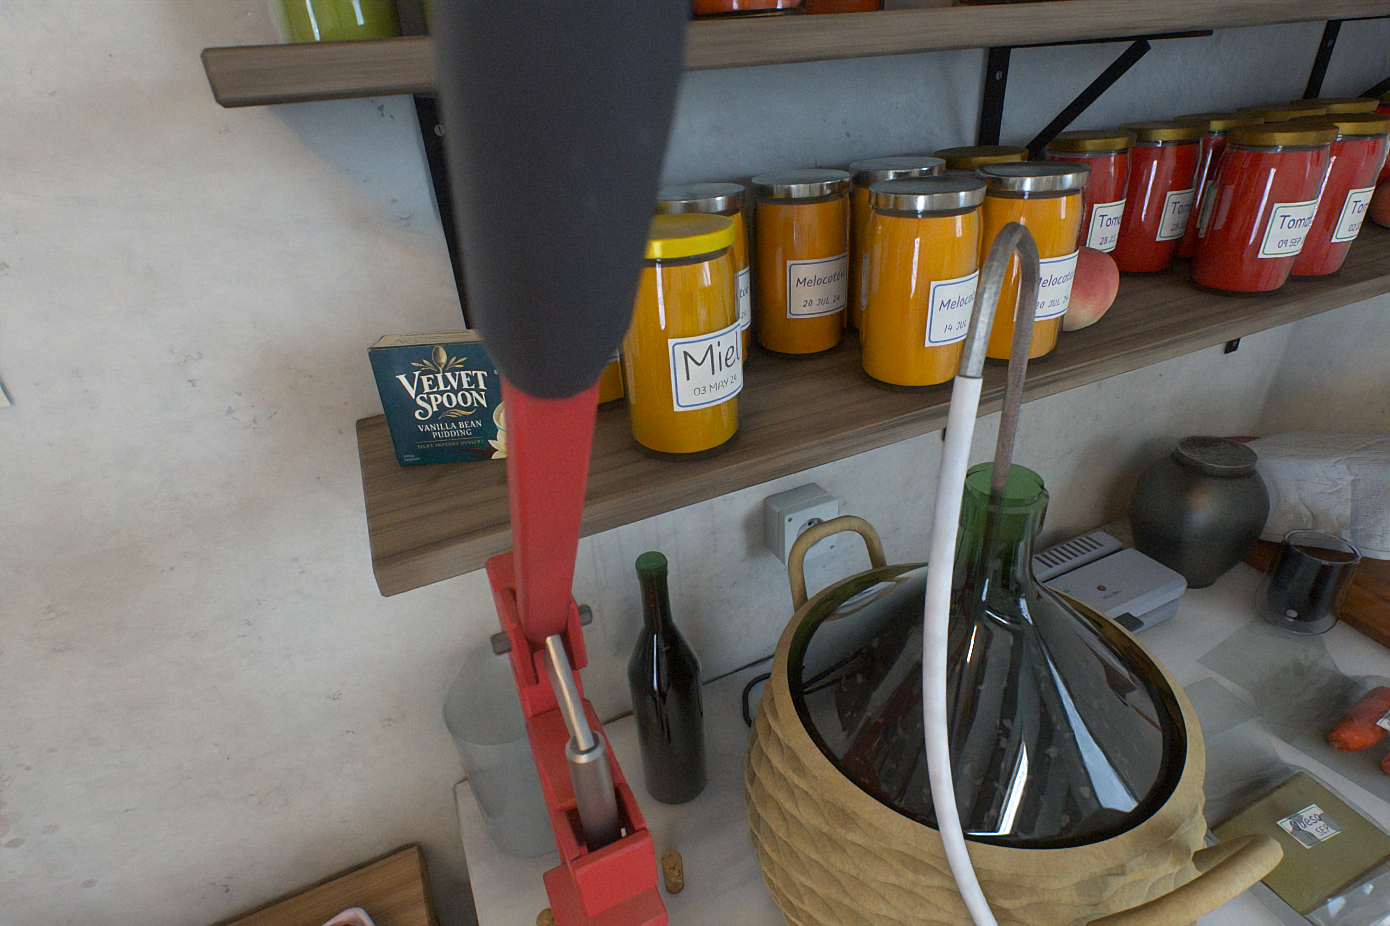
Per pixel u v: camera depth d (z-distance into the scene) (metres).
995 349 0.606
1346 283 0.740
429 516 0.461
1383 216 0.899
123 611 0.596
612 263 0.116
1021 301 0.365
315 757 0.734
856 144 0.698
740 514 0.836
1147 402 1.085
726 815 0.758
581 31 0.081
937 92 0.712
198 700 0.656
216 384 0.555
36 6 0.430
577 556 0.765
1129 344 0.635
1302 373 1.156
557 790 0.340
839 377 0.614
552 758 0.356
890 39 0.409
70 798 0.644
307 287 0.553
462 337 0.494
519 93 0.087
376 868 0.796
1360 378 1.088
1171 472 0.969
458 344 0.482
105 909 0.706
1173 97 0.845
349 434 0.613
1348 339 1.089
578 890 0.312
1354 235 0.731
